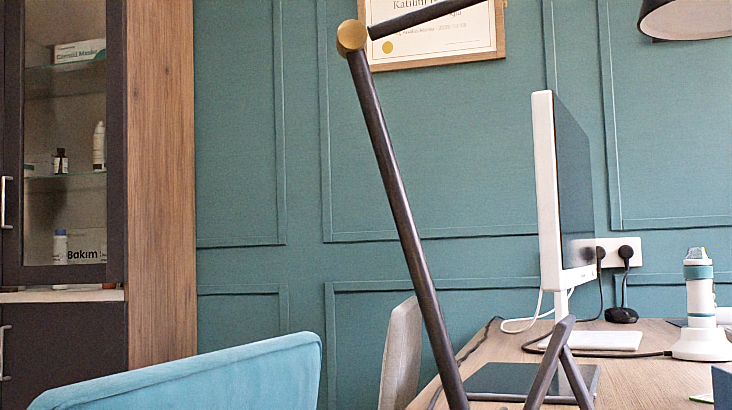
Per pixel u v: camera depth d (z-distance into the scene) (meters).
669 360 1.087
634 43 1.887
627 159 1.870
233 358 0.703
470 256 1.965
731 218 1.785
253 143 2.172
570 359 0.630
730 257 1.786
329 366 2.046
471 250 1.965
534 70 1.954
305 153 2.122
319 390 2.057
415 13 0.483
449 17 2.018
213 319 2.166
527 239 1.926
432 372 1.971
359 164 2.073
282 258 2.118
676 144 1.840
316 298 2.080
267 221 2.140
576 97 1.918
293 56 2.156
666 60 1.861
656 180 1.847
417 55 2.036
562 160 1.175
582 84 1.916
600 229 1.876
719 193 1.803
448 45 2.013
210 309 2.171
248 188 2.165
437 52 2.020
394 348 1.206
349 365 2.037
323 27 2.128
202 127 2.224
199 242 2.190
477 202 1.970
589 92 1.909
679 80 1.849
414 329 1.354
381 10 2.076
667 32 0.562
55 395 0.505
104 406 0.535
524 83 1.959
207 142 2.215
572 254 1.215
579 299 1.878
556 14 1.948
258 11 2.200
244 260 2.152
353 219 2.066
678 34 0.567
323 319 2.069
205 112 2.225
